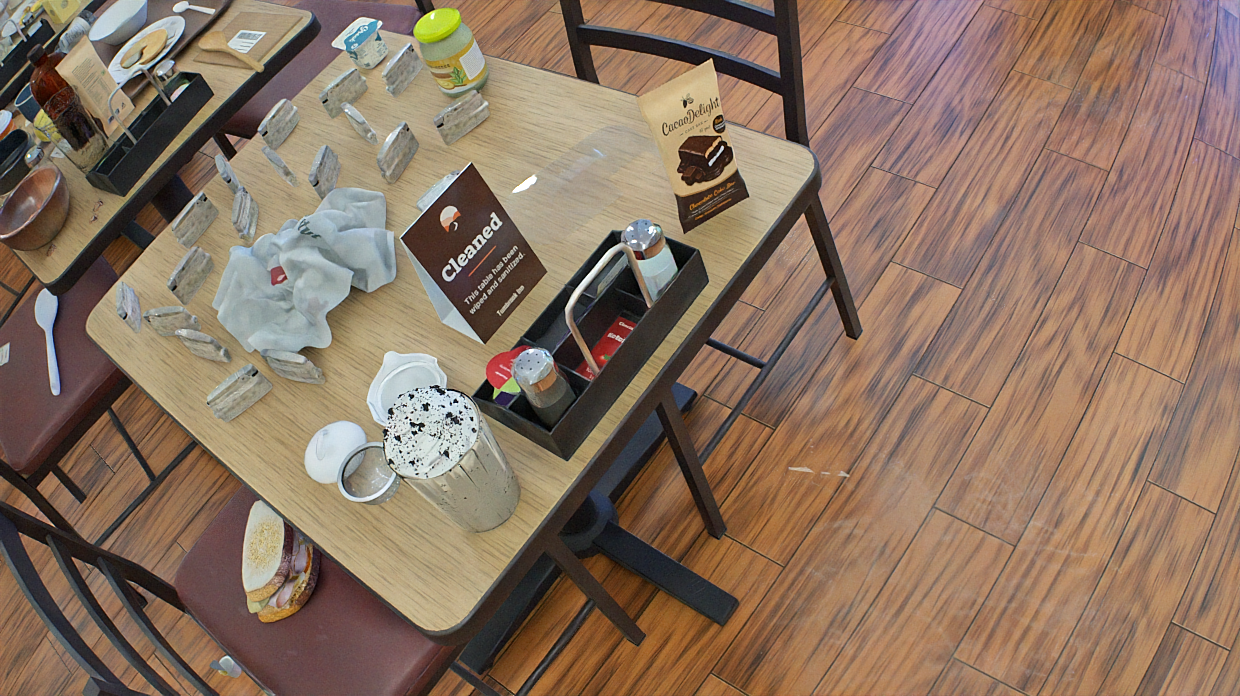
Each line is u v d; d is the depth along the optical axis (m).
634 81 2.323
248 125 1.867
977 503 1.491
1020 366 1.601
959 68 2.045
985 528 1.462
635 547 1.576
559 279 1.001
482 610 0.822
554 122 1.146
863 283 1.798
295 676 1.120
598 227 1.026
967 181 1.861
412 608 0.833
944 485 1.528
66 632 0.855
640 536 1.642
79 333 1.645
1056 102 1.909
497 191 1.105
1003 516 1.463
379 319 1.045
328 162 1.191
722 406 1.739
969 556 1.446
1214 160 1.697
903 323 1.723
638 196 1.035
